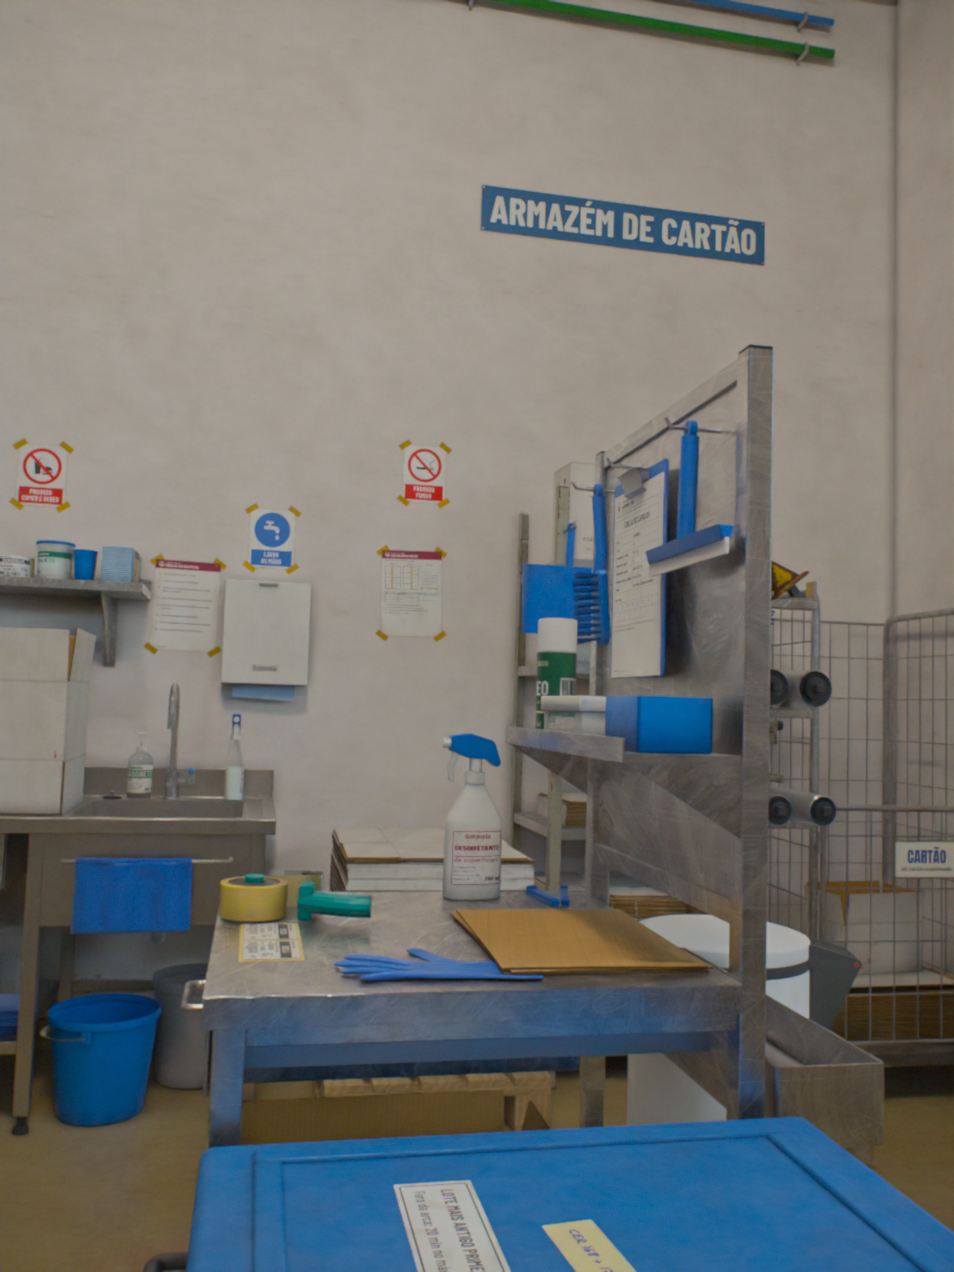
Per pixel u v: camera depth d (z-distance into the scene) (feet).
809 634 12.954
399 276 12.171
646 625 5.206
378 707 11.818
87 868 8.872
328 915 5.023
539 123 12.640
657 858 5.164
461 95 12.460
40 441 11.255
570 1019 4.024
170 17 11.815
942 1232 3.145
